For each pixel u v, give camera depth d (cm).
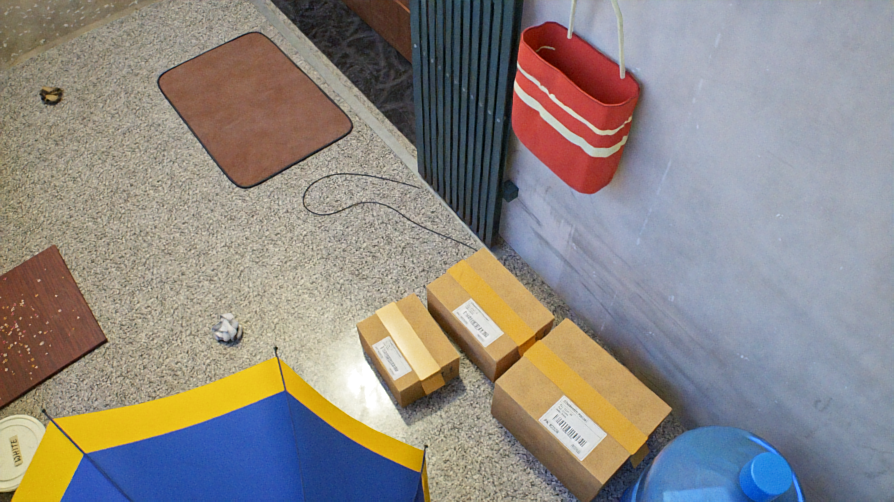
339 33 215.5
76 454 78.6
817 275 89.9
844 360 93.1
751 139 87.9
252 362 149.5
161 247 167.1
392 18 200.7
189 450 87.0
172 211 173.7
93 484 77.4
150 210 173.8
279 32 216.3
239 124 191.1
